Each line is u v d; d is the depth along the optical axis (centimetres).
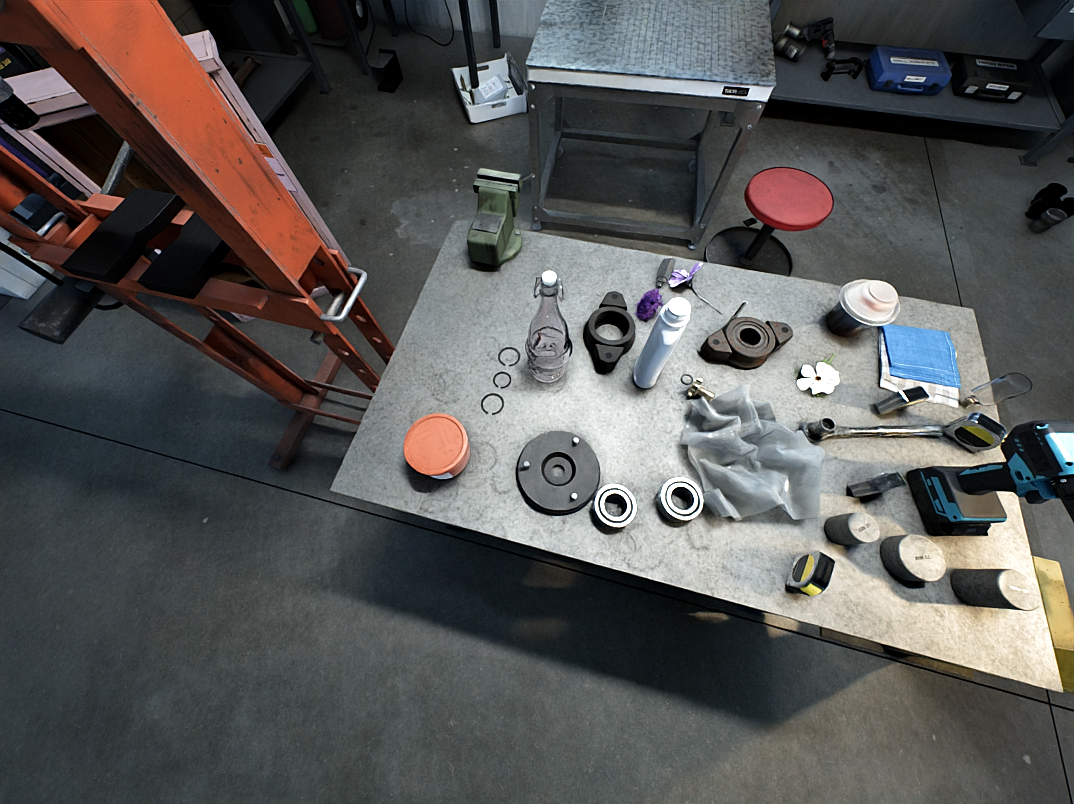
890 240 208.3
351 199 231.0
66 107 109.7
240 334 129.0
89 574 150.1
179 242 75.1
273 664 136.7
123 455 169.4
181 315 199.4
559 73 145.9
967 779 120.1
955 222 212.3
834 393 78.8
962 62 226.8
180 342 192.6
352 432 171.2
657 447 75.1
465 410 79.2
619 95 148.9
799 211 155.1
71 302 93.3
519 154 243.8
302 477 163.6
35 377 186.5
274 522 156.4
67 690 135.0
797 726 126.3
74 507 160.7
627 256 94.7
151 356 189.7
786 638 136.2
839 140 242.0
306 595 145.3
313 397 173.1
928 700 128.2
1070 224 209.8
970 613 62.7
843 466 72.8
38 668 137.9
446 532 153.2
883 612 63.1
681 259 93.9
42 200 184.5
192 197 54.0
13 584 149.3
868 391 78.8
